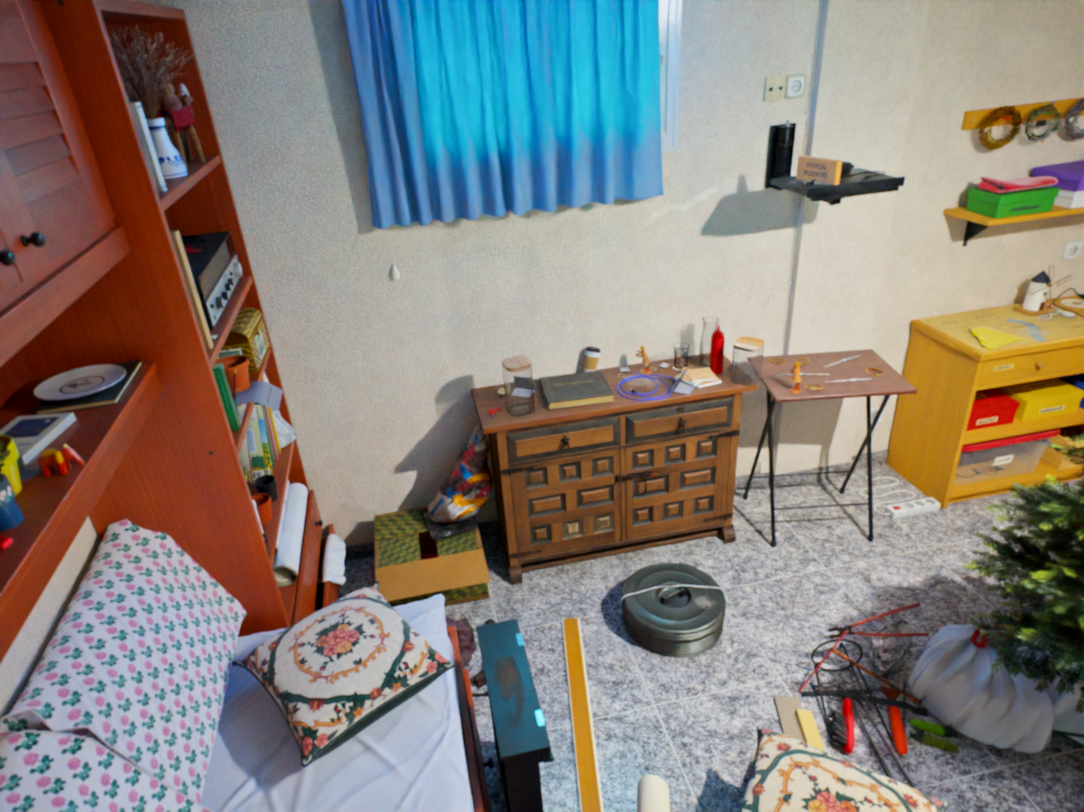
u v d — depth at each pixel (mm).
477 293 2830
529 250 2794
